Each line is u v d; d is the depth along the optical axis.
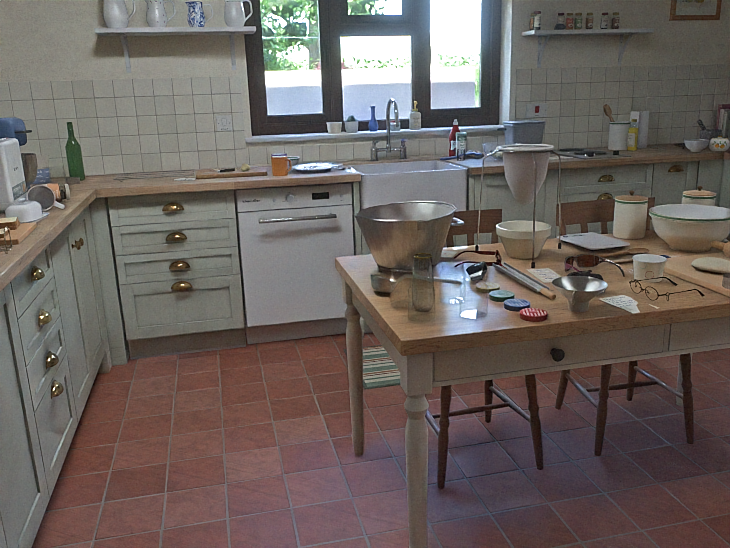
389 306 1.820
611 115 4.348
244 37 3.859
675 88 4.405
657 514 2.130
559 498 2.229
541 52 4.101
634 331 1.765
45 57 3.517
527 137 3.945
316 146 3.956
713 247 2.192
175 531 2.119
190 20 3.497
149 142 3.735
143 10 3.568
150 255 3.329
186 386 3.163
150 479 2.410
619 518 2.117
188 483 2.377
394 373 3.222
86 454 2.591
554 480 2.330
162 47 3.635
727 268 1.940
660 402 2.865
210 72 3.724
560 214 2.356
